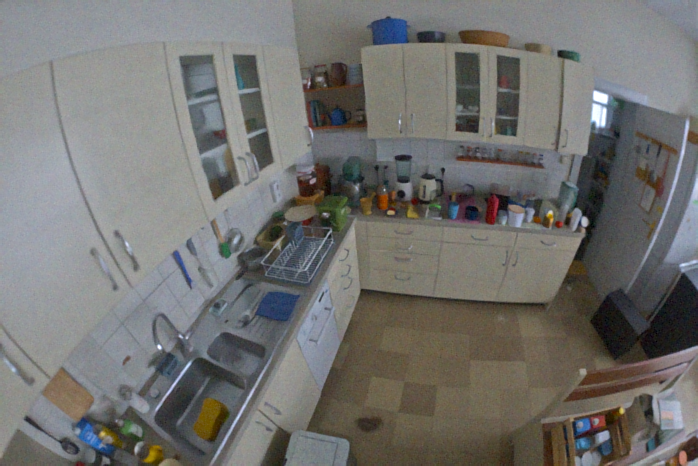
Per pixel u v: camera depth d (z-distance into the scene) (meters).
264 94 1.124
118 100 0.457
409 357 1.799
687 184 0.747
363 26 1.671
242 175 1.061
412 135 1.755
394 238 1.986
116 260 0.520
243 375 0.887
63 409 0.342
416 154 2.140
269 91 1.158
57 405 0.324
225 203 0.975
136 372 0.767
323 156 2.416
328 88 1.830
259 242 1.646
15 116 0.171
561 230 1.486
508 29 1.325
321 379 1.517
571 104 1.198
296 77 1.385
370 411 1.454
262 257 1.480
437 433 1.239
